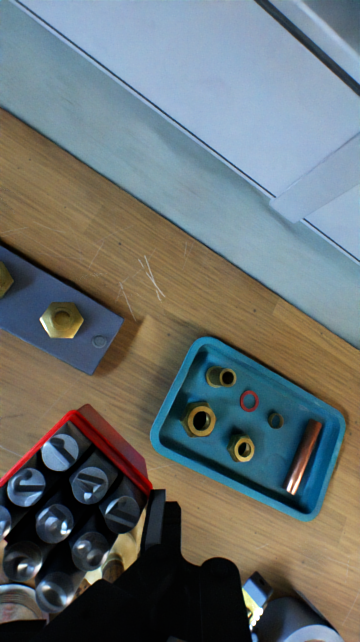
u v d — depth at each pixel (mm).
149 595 95
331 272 347
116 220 376
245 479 379
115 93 271
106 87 270
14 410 318
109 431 192
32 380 326
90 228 365
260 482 386
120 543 278
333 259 327
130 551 281
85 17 180
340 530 416
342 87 152
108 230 372
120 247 374
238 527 374
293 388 397
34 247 344
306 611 360
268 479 389
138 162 335
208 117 199
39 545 127
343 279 348
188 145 284
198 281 399
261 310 422
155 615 105
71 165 368
